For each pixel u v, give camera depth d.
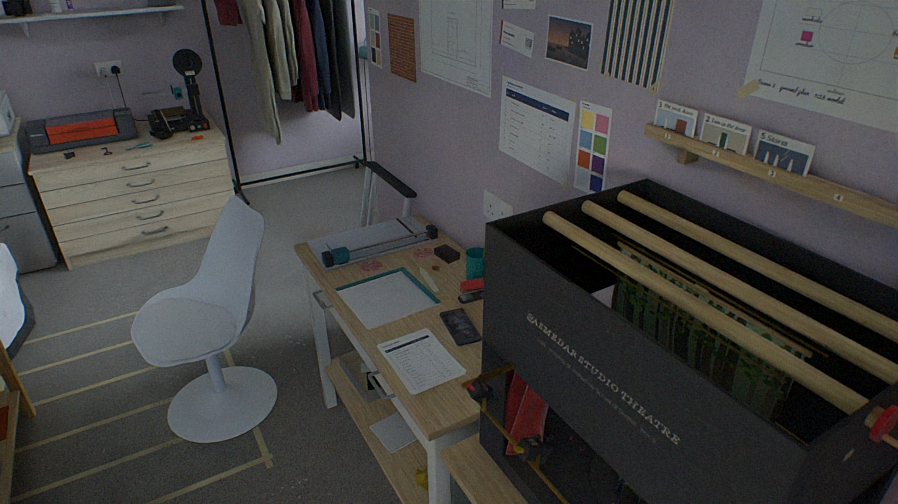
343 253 1.809
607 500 1.042
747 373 0.825
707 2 0.967
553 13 1.302
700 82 1.020
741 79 0.950
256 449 2.130
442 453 1.194
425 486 1.728
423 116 1.998
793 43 0.861
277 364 2.545
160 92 3.412
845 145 0.835
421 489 1.725
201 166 3.348
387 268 1.837
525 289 0.901
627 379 0.741
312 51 3.580
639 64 1.127
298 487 1.985
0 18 3.009
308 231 3.649
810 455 0.547
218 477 2.019
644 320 0.981
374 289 1.721
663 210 1.016
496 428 1.123
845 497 0.719
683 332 0.908
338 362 2.229
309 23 3.502
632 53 1.135
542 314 0.877
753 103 0.943
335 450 2.127
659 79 1.094
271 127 3.848
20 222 3.068
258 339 2.699
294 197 4.105
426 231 1.957
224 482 2.002
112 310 2.903
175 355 1.929
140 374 2.486
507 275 0.938
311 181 4.360
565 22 1.272
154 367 2.525
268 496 1.953
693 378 0.641
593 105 1.263
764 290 0.953
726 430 0.618
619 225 0.981
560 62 1.320
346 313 1.625
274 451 2.122
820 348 0.892
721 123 0.950
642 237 0.941
